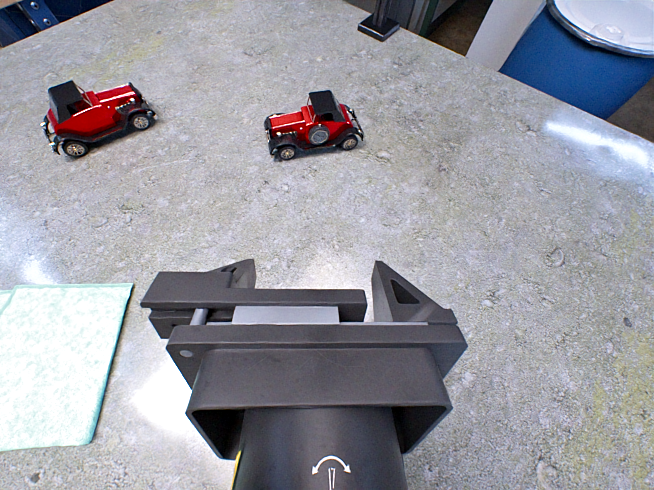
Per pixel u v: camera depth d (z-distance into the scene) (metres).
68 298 0.289
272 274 0.314
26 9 0.538
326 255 0.326
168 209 0.345
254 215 0.346
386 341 0.094
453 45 2.077
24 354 0.262
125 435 0.245
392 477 0.077
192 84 0.446
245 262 0.153
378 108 0.437
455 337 0.096
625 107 1.842
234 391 0.082
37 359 0.261
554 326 0.300
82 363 0.261
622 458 0.251
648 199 0.379
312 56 0.489
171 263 0.315
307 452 0.074
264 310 0.104
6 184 0.353
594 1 0.931
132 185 0.359
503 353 0.286
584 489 0.240
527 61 1.003
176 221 0.339
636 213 0.368
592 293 0.318
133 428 0.248
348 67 0.479
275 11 0.547
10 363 0.259
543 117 0.442
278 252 0.326
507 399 0.268
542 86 0.986
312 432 0.078
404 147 0.404
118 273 0.308
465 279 0.319
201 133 0.402
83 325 0.275
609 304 0.313
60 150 0.379
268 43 0.501
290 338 0.093
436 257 0.330
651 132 1.747
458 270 0.324
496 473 0.243
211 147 0.391
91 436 0.240
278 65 0.475
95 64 0.459
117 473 0.234
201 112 0.420
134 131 0.399
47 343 0.267
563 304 0.311
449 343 0.095
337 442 0.076
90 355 0.264
